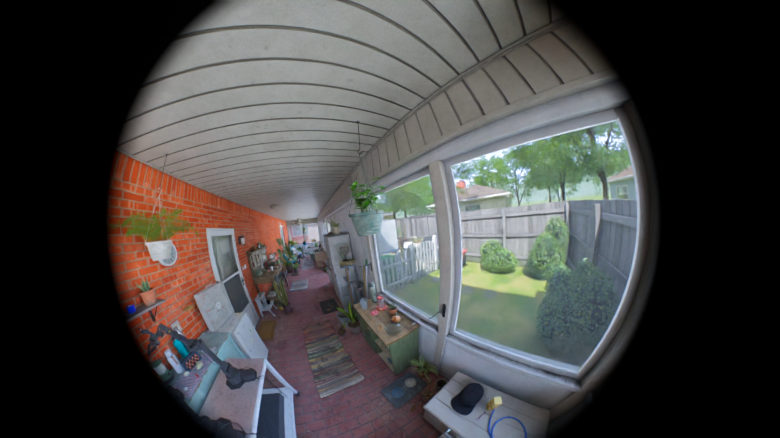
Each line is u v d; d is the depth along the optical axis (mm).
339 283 2435
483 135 480
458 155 691
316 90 464
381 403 499
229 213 1475
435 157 788
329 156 1358
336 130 923
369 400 537
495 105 335
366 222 784
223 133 369
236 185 1146
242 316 811
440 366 795
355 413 367
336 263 2447
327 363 1030
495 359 366
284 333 1449
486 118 400
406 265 1331
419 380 750
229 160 650
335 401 479
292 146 947
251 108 358
